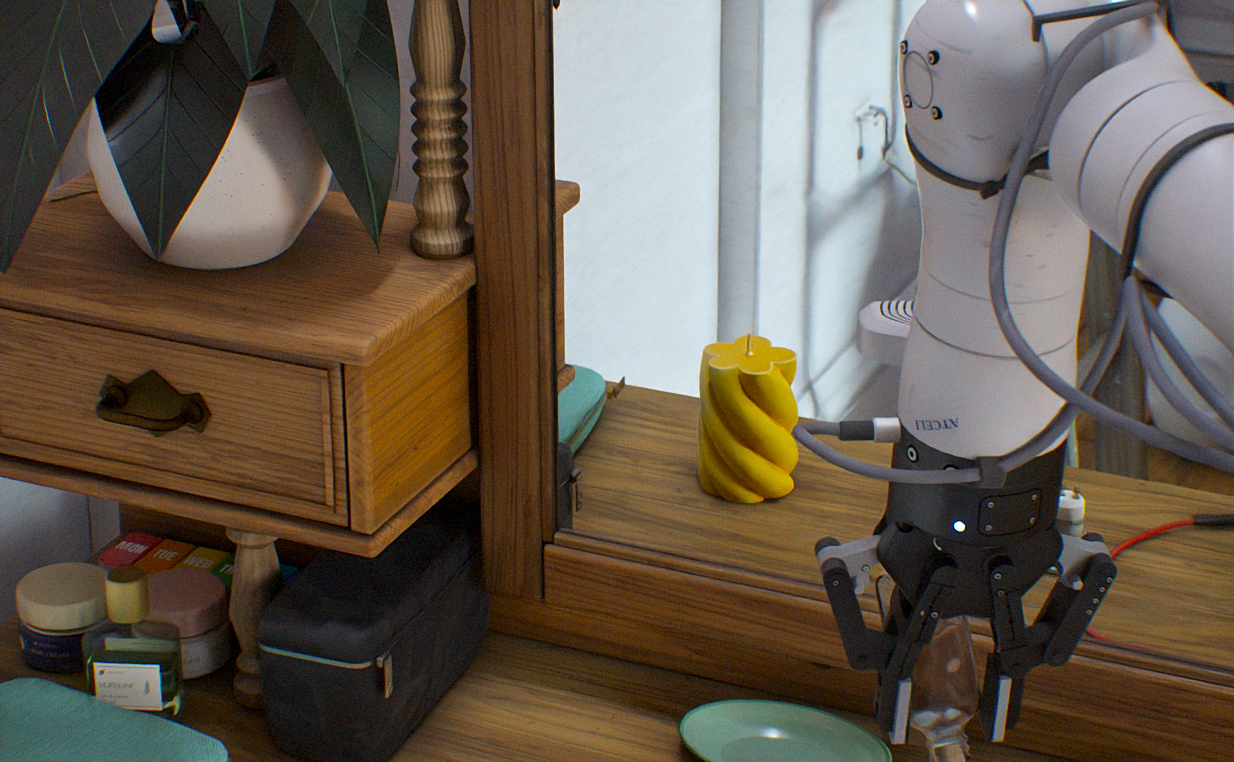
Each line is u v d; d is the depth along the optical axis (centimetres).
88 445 180.4
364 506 173.2
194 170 158.9
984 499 129.2
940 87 119.8
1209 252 107.7
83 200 188.3
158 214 158.6
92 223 184.7
